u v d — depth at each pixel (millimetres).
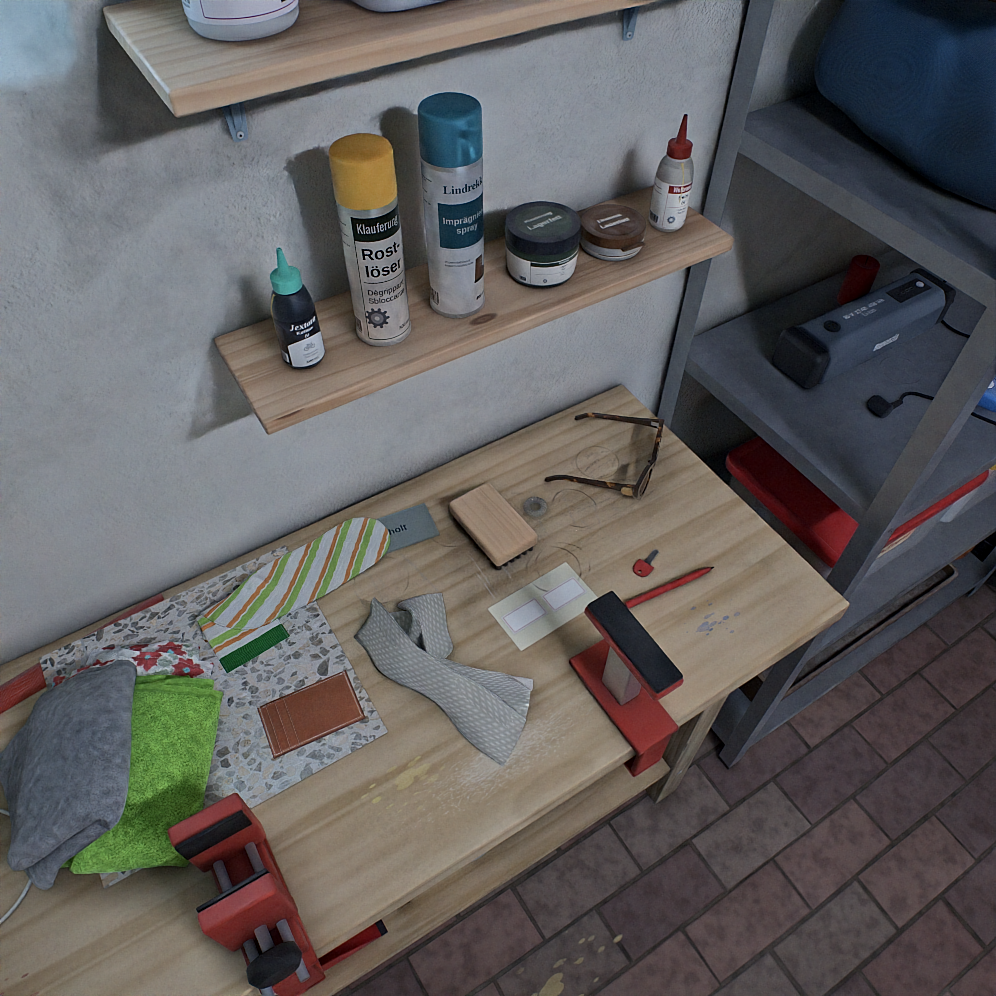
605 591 1041
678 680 818
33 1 612
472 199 739
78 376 775
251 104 687
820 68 941
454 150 694
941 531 1553
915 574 1488
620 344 1235
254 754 898
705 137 1019
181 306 782
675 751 1506
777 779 1757
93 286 723
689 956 1532
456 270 792
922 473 968
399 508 1129
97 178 658
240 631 991
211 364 853
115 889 805
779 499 1328
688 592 1041
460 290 811
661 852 1658
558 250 829
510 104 829
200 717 870
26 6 619
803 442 1159
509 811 860
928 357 1283
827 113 1018
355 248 722
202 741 858
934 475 1119
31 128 608
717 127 1019
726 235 942
